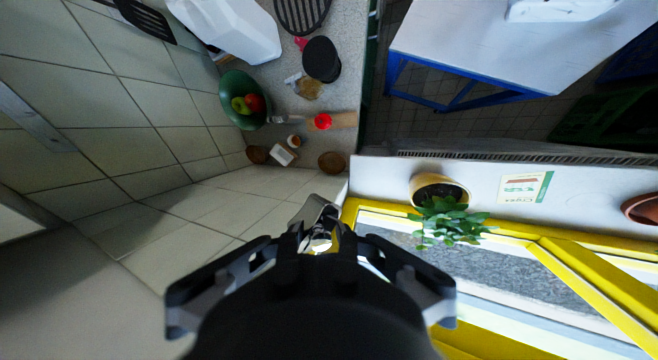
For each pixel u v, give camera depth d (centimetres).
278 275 5.6
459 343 17.2
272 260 20.6
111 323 14.9
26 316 15.7
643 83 68.0
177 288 5.6
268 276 6.4
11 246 25.9
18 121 25.4
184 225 29.3
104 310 16.0
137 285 18.5
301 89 47.0
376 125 120.2
